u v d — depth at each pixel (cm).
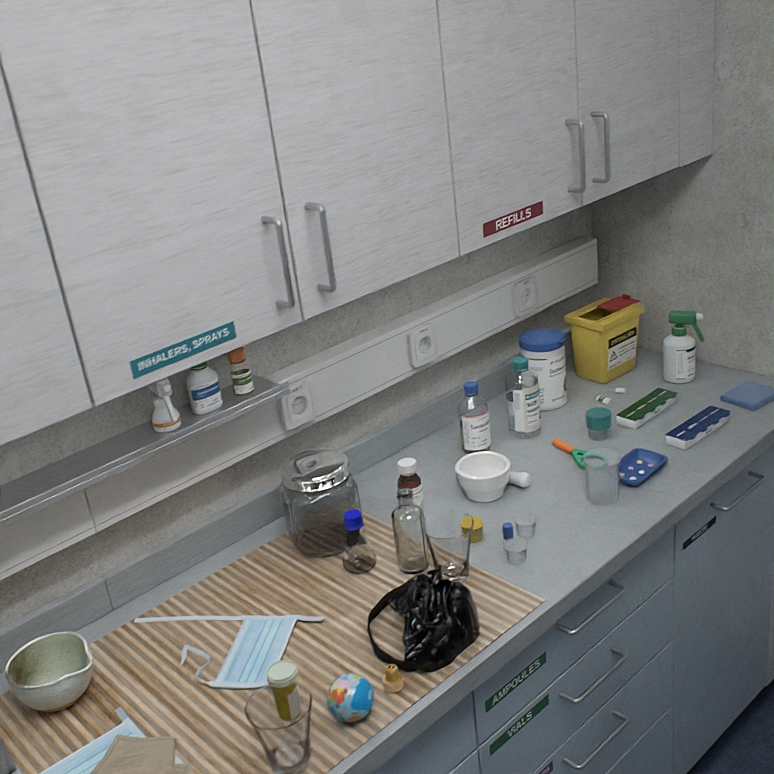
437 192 158.8
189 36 121.9
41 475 155.1
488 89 161.6
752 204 213.8
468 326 216.0
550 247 238.6
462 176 162.1
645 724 199.6
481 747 158.6
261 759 134.4
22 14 107.3
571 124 176.7
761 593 226.9
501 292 221.3
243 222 133.9
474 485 186.8
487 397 231.3
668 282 237.5
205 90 125.2
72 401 122.2
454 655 148.3
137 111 119.3
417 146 153.4
